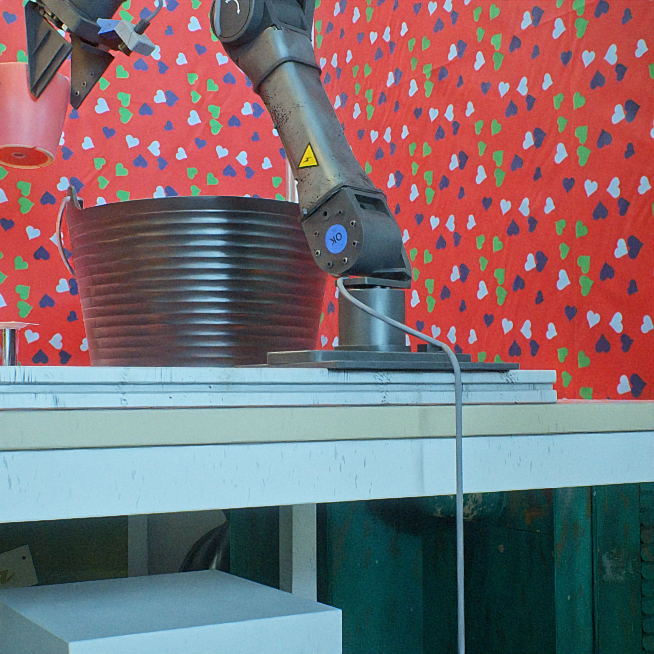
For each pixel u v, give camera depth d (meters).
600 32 1.433
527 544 2.230
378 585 2.483
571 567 2.179
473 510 2.287
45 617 1.091
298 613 1.105
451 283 1.691
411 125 1.794
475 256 1.643
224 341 1.249
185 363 1.245
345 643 2.433
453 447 0.950
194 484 0.827
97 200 1.886
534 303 1.528
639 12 1.376
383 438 0.915
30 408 0.770
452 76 1.703
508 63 1.589
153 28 1.956
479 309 1.631
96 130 1.892
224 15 1.094
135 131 1.928
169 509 0.816
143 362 1.255
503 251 1.588
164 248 1.234
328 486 0.885
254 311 1.259
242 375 0.854
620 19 1.403
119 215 1.246
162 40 1.963
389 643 2.489
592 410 1.020
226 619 1.078
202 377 0.837
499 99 1.605
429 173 1.748
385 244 1.010
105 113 1.902
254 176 2.042
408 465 0.925
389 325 0.984
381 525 2.496
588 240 1.441
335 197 1.009
